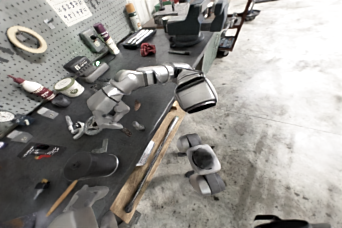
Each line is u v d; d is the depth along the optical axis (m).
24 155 0.335
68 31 0.618
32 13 0.495
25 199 0.365
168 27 0.673
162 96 0.500
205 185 0.441
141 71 0.277
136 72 0.269
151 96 0.514
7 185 0.405
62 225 0.120
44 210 0.335
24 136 0.492
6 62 0.482
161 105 0.473
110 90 0.249
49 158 0.434
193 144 0.524
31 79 0.562
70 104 0.598
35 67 0.560
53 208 0.330
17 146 0.503
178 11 0.859
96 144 0.428
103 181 0.349
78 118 0.527
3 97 0.508
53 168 0.407
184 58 0.629
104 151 0.401
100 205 0.315
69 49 0.649
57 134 0.496
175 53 0.676
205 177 0.449
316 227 0.107
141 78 0.279
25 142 0.502
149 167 0.949
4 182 0.414
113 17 0.797
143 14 1.075
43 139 0.496
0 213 0.355
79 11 0.627
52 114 0.551
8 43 0.470
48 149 0.388
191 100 0.194
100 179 0.354
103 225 0.176
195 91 0.201
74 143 0.451
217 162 0.430
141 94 0.534
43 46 0.521
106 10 0.743
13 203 0.365
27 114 0.619
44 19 0.530
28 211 0.343
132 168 0.379
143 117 0.456
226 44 1.844
